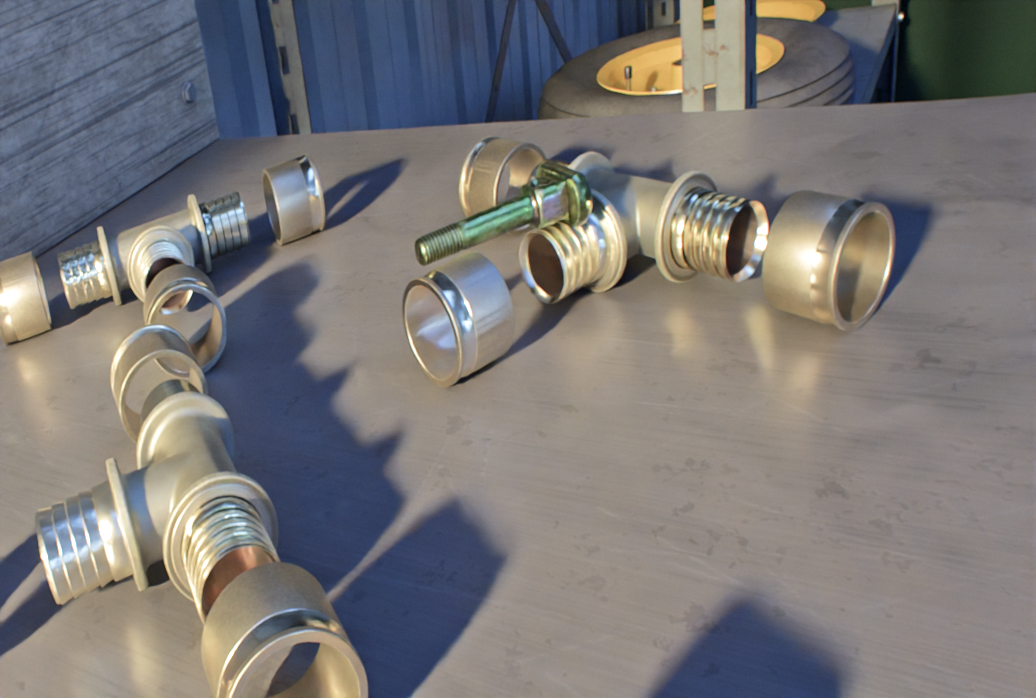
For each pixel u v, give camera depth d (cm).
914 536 24.9
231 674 22.3
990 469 26.2
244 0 97.9
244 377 42.0
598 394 34.0
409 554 29.4
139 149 70.7
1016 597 22.6
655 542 27.2
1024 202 37.4
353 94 115.9
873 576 24.2
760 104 106.2
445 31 133.5
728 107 63.2
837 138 46.9
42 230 64.1
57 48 63.9
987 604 22.6
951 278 34.3
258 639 22.2
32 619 31.6
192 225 51.9
